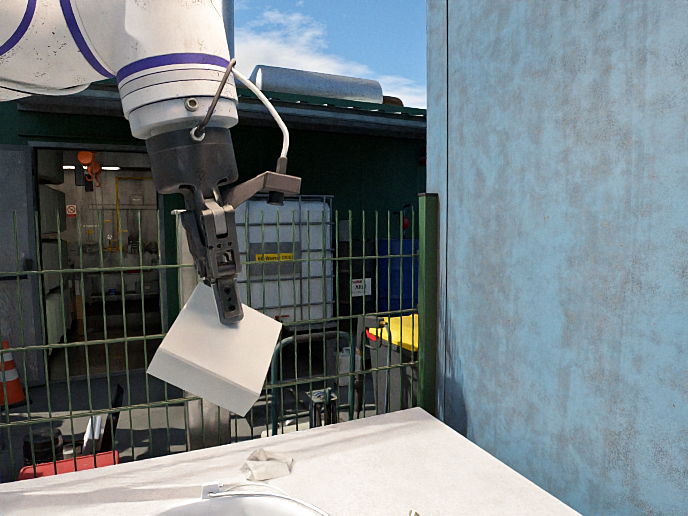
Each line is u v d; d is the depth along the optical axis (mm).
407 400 1926
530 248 1206
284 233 3346
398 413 1512
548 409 1166
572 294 1089
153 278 8159
